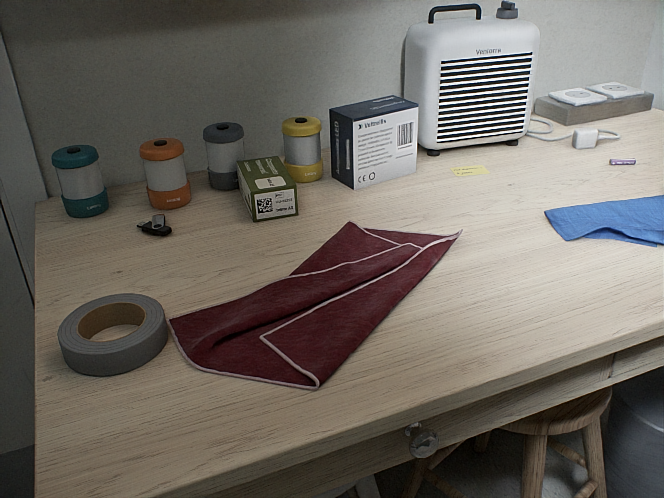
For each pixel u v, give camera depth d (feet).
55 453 1.784
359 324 2.227
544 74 4.333
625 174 3.391
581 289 2.430
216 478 1.713
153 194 3.145
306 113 3.759
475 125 3.632
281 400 1.944
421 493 4.548
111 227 3.030
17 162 3.199
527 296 2.399
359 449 2.090
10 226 3.363
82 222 3.089
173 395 1.979
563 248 2.712
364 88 3.836
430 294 2.433
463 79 3.474
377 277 2.540
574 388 2.435
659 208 2.973
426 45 3.390
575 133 3.710
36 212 3.208
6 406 3.845
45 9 2.984
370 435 1.888
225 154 3.272
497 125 3.671
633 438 3.930
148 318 2.182
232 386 2.007
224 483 1.734
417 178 3.435
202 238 2.901
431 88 3.474
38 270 2.692
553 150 3.738
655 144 3.771
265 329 2.256
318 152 3.396
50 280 2.616
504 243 2.767
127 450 1.785
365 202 3.186
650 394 4.478
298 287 2.456
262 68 3.529
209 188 3.406
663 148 3.709
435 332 2.221
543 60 4.276
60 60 3.107
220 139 3.223
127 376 2.066
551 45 4.246
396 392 1.958
